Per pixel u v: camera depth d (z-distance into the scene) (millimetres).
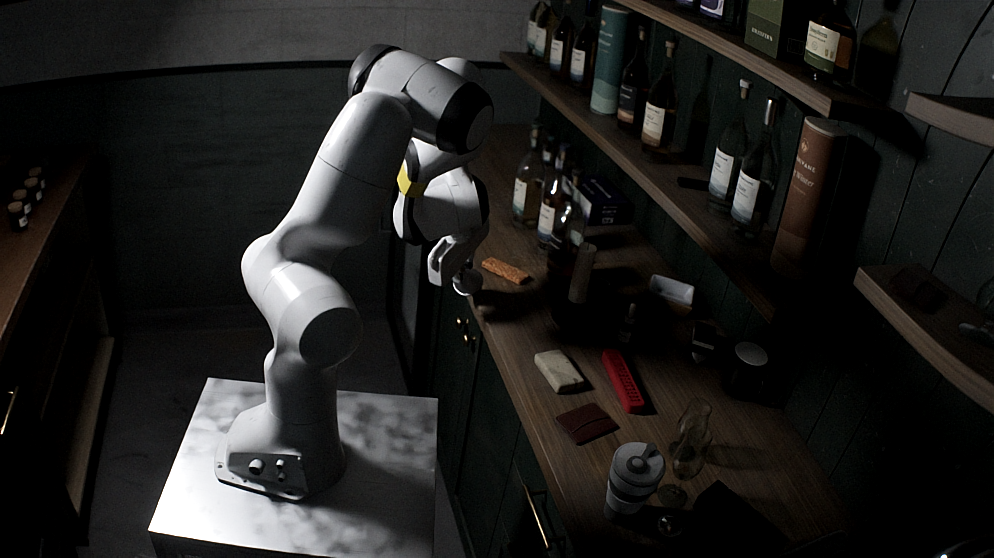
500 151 2401
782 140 1238
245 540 1020
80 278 2357
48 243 1757
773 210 1298
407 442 1218
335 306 893
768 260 1185
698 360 1405
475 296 1623
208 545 1019
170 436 2463
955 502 780
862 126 974
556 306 1541
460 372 1930
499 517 1598
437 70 925
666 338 1496
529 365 1411
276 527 1046
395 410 1288
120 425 2491
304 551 1009
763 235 1274
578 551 1040
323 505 1090
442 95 906
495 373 1637
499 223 1937
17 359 1536
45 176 2049
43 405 1797
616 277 1714
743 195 1195
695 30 1203
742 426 1241
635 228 1950
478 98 903
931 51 793
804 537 975
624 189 2003
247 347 2932
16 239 1732
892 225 921
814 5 984
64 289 2294
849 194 1037
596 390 1345
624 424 1260
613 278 1710
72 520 1923
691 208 1358
